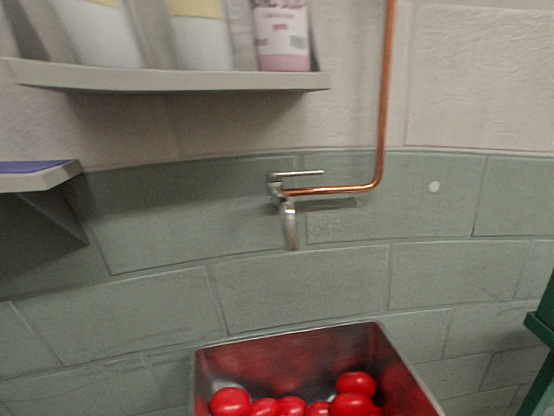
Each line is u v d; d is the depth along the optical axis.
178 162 0.519
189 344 0.801
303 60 0.390
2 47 0.391
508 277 0.896
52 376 0.742
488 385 1.247
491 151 0.630
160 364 0.816
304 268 0.738
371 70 0.489
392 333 0.946
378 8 0.442
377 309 0.873
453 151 0.616
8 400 0.749
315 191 0.586
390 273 0.805
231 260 0.681
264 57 0.382
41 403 0.785
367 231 0.709
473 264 0.838
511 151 0.638
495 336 1.061
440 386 1.175
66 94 0.425
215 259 0.669
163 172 0.522
